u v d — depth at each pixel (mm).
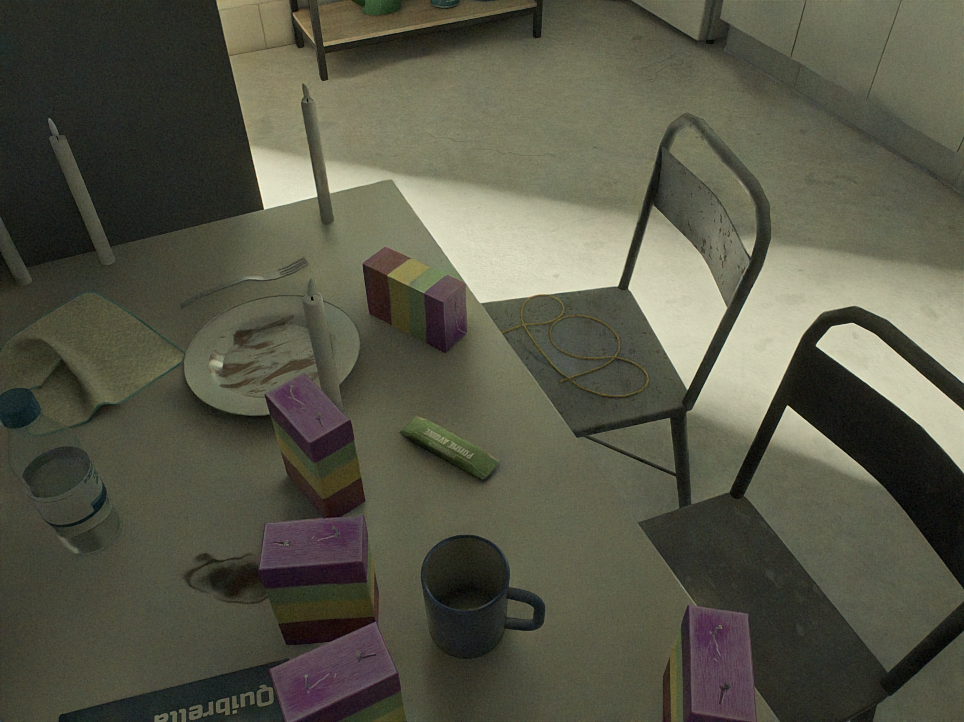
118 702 738
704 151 2897
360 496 890
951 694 1475
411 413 998
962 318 2227
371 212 1321
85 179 1257
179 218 1366
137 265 1223
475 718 728
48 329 1116
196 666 766
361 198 1351
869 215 2594
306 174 2808
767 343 2161
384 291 1080
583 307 1586
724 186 2727
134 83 1197
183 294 1171
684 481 1533
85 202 1148
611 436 1930
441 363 1062
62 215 1278
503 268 2410
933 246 2470
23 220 1257
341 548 697
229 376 1041
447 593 811
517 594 726
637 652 772
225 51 1223
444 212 2629
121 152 1254
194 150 1301
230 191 1374
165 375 1050
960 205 2631
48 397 1021
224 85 1255
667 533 1206
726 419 1966
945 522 937
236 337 1091
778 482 1827
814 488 1814
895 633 1562
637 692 744
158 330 1115
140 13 1140
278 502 903
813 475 1840
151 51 1179
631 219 2590
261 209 1422
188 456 952
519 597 725
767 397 2018
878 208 2623
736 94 3219
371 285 1091
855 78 2852
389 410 1002
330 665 621
